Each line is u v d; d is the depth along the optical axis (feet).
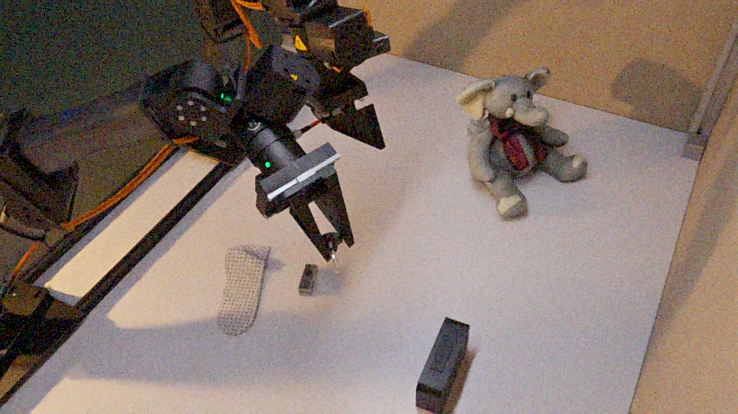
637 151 4.296
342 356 3.301
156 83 2.351
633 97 4.415
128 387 3.219
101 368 3.298
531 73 3.943
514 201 3.804
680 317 2.497
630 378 3.166
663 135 4.398
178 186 4.204
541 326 3.387
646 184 4.081
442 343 3.056
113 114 2.330
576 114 4.583
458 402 3.108
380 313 3.475
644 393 2.747
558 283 3.574
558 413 3.054
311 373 3.240
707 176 3.409
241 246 3.816
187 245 3.852
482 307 3.480
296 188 2.332
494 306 3.482
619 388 3.132
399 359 3.279
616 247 3.737
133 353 3.352
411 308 3.491
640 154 4.275
